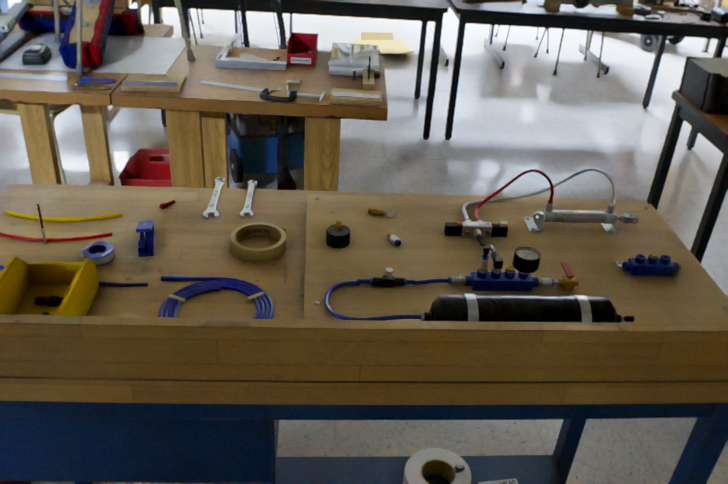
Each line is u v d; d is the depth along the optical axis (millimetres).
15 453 1066
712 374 966
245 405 997
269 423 1060
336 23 6037
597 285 1132
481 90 4745
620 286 1134
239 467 1108
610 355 935
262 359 903
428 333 896
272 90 2333
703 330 924
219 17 5993
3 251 1143
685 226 3264
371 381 935
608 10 3775
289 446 1988
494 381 947
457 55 3708
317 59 2681
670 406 1051
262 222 1227
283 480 1640
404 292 1084
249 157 3256
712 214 2408
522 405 1030
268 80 2440
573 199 1431
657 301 1103
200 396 930
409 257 1170
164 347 883
